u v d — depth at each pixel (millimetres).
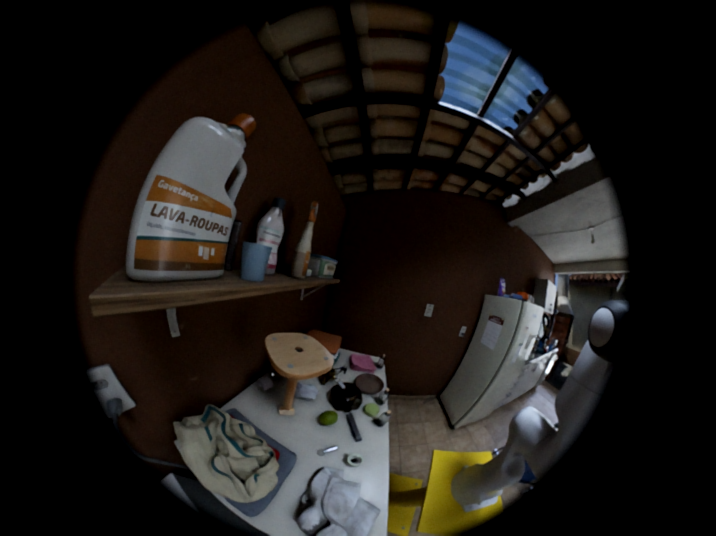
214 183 80
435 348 1039
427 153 581
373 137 509
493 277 902
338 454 131
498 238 867
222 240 139
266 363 440
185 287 67
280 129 202
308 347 279
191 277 87
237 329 297
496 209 844
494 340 580
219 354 211
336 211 946
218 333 221
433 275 1060
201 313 171
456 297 1010
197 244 89
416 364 1070
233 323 281
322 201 688
